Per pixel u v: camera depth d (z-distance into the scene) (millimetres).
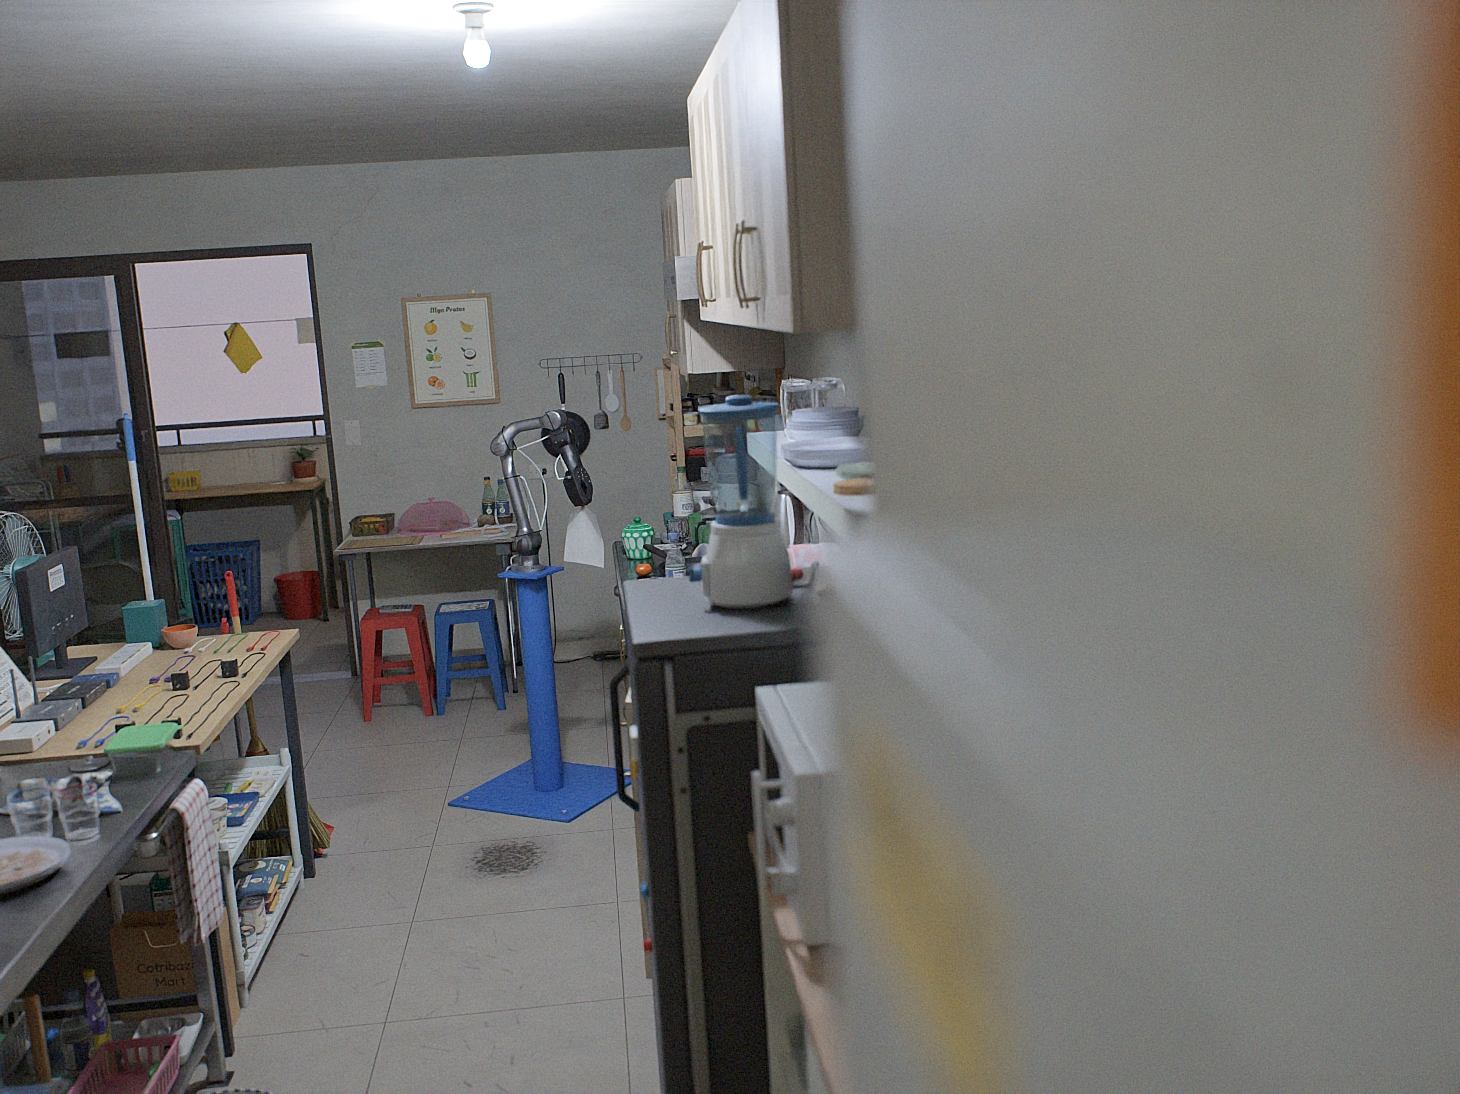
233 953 3694
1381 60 272
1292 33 305
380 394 6878
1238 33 329
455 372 6890
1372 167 278
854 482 2651
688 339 4661
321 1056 3453
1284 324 318
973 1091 258
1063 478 476
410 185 6730
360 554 6997
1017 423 522
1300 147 305
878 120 715
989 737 230
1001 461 546
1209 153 349
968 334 579
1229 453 351
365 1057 3437
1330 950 148
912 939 302
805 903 1931
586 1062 3357
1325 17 291
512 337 6899
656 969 2493
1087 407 448
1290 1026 133
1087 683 242
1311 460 311
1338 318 295
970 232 565
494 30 3681
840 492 2625
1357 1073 122
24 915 2383
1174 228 373
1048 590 315
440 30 3638
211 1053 3338
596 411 7001
